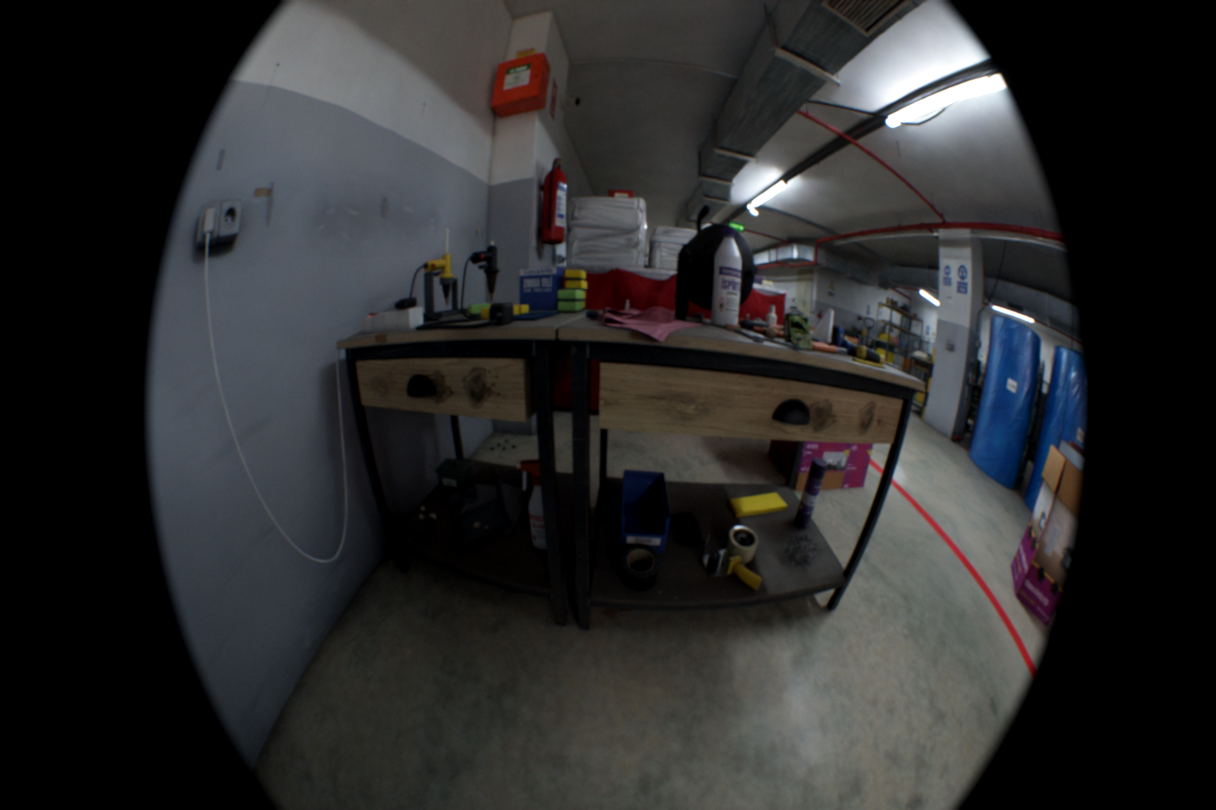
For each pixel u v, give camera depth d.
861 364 0.452
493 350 0.524
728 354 0.496
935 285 2.938
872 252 4.291
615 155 3.517
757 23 0.859
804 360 0.462
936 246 2.211
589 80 1.855
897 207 2.154
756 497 1.053
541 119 1.341
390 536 0.721
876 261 4.795
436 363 0.540
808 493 0.855
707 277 0.794
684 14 0.982
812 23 0.493
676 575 0.760
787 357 0.464
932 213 1.608
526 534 0.875
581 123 2.646
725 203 3.914
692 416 0.535
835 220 3.805
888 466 0.542
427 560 0.727
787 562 0.762
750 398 0.517
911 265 3.674
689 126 2.535
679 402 0.530
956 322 1.724
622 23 1.143
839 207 3.232
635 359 0.511
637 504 1.048
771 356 0.467
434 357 0.545
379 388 0.570
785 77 1.019
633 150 3.330
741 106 1.544
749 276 0.787
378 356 0.544
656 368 0.515
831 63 0.684
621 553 0.836
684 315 0.767
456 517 0.790
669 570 0.778
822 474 0.815
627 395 0.533
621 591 0.711
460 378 0.546
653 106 2.247
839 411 0.507
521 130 1.301
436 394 0.560
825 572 0.692
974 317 1.404
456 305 1.005
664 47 1.365
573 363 0.519
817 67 0.776
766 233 6.249
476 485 1.071
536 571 0.747
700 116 2.287
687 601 0.679
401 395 0.570
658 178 4.263
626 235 1.878
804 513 0.871
